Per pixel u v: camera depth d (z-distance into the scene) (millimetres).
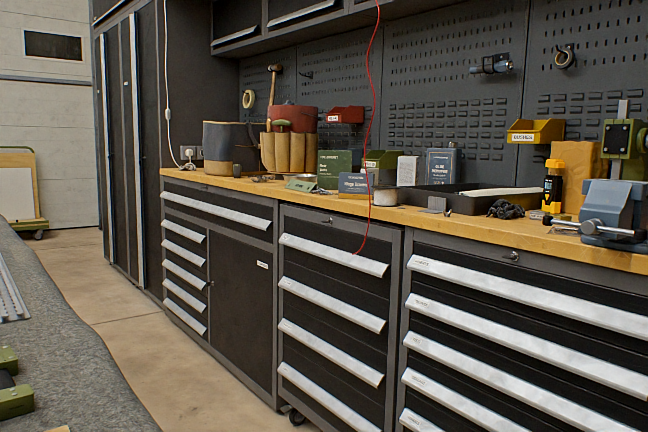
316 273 1714
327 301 1642
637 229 789
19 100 5483
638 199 844
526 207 1415
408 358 1379
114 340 2755
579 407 986
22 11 5388
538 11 1534
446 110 1849
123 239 3783
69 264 4344
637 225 891
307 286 1762
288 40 2519
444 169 1756
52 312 948
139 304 3352
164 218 2968
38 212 5564
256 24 2556
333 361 1621
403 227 1394
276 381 2001
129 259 3679
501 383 1113
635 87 1332
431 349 1280
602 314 927
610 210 852
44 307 976
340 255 1568
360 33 2202
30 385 673
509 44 1621
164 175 2912
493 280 1121
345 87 2314
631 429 911
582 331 979
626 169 1273
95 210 6110
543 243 1017
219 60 3069
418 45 1936
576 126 1465
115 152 3785
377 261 1452
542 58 1535
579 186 1341
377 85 2139
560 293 1009
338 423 1673
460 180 1820
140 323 3013
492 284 1116
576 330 989
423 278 1312
